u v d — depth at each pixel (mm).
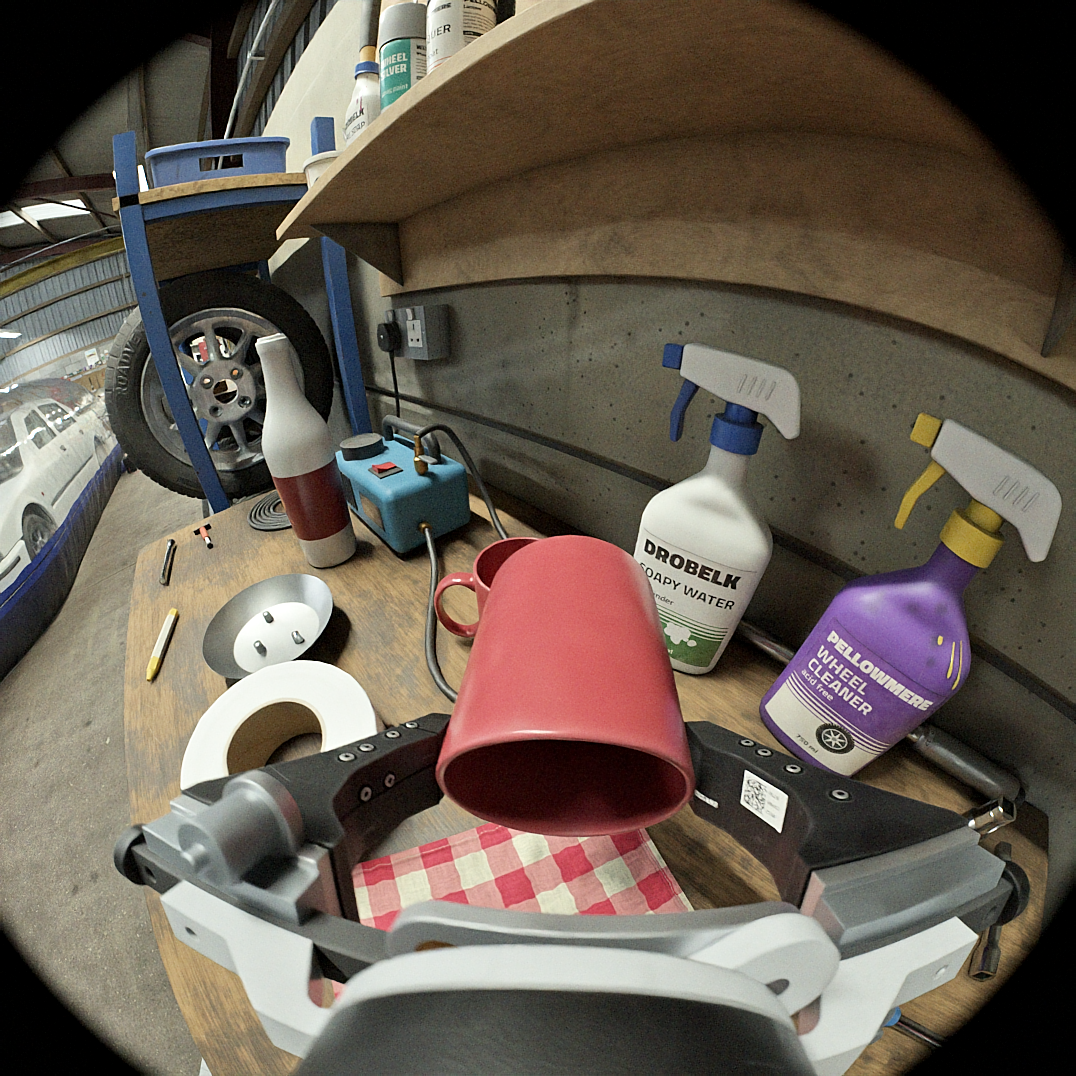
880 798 55
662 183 218
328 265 579
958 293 120
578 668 99
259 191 415
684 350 206
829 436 246
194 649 338
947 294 126
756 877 187
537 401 475
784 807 69
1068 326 70
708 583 264
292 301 727
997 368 128
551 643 108
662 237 246
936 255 118
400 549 452
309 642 342
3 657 1032
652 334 320
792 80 82
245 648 331
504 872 203
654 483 416
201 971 122
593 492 477
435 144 213
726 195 193
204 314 600
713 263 231
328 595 366
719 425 216
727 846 208
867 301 167
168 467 690
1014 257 79
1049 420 110
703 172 192
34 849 552
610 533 487
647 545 287
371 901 183
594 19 72
